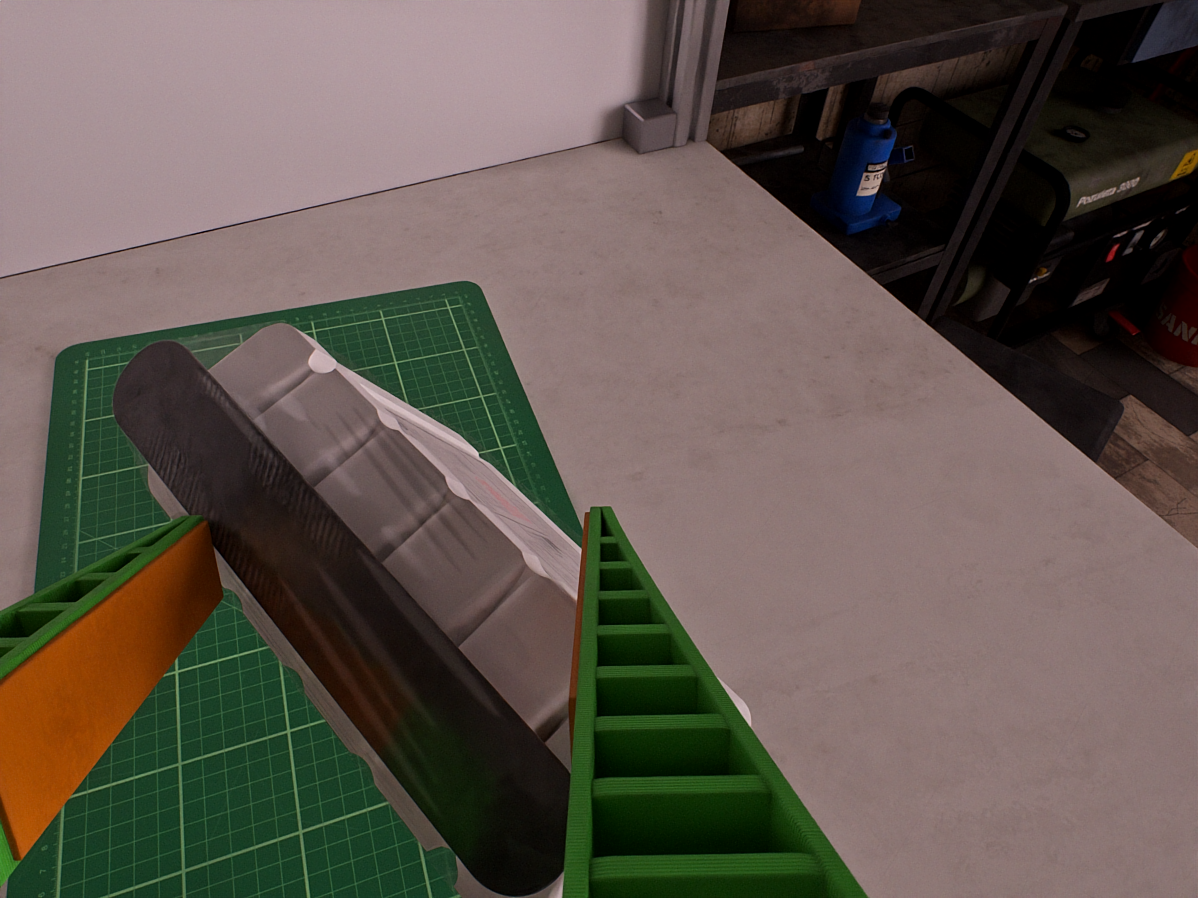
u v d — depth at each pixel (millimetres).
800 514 528
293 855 374
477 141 754
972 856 397
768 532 517
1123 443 1825
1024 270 1567
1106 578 511
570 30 726
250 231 686
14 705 104
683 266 696
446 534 163
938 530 527
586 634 108
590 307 651
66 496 495
